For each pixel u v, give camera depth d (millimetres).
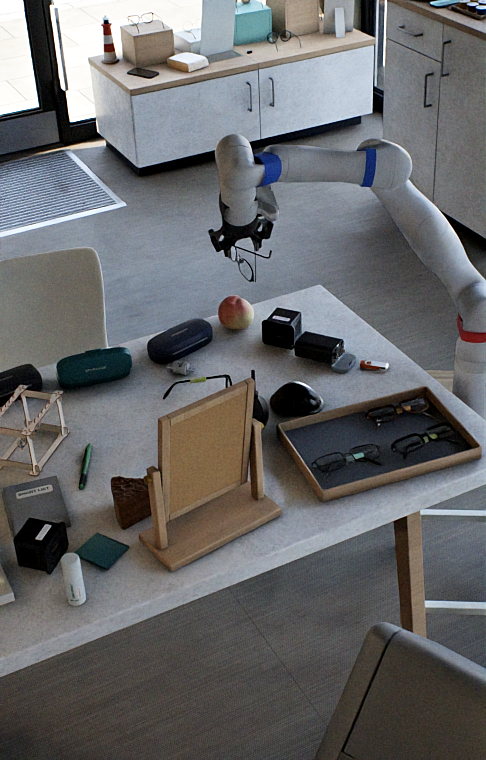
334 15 5412
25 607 1868
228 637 2791
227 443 1934
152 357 2474
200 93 5084
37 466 2159
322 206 4867
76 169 5318
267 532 1999
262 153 2078
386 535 3081
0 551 1987
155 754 2507
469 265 2372
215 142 5246
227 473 1987
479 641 2745
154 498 1879
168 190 5078
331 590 2913
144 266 4469
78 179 5216
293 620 2830
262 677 2679
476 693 1563
